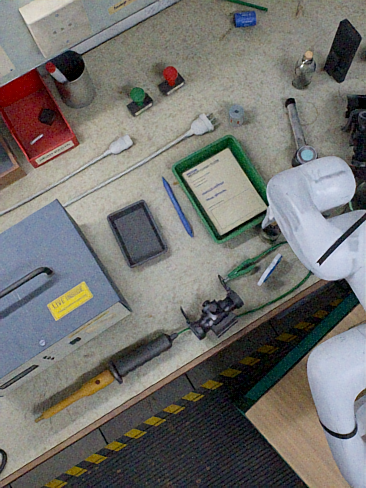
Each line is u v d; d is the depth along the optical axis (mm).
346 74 1095
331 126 1100
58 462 1783
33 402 984
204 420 1790
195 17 1185
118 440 1791
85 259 894
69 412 976
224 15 1183
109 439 1794
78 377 992
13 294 885
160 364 990
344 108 1109
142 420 1804
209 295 1020
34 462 956
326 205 756
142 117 1127
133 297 1026
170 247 1049
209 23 1179
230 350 1851
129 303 1023
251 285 1021
